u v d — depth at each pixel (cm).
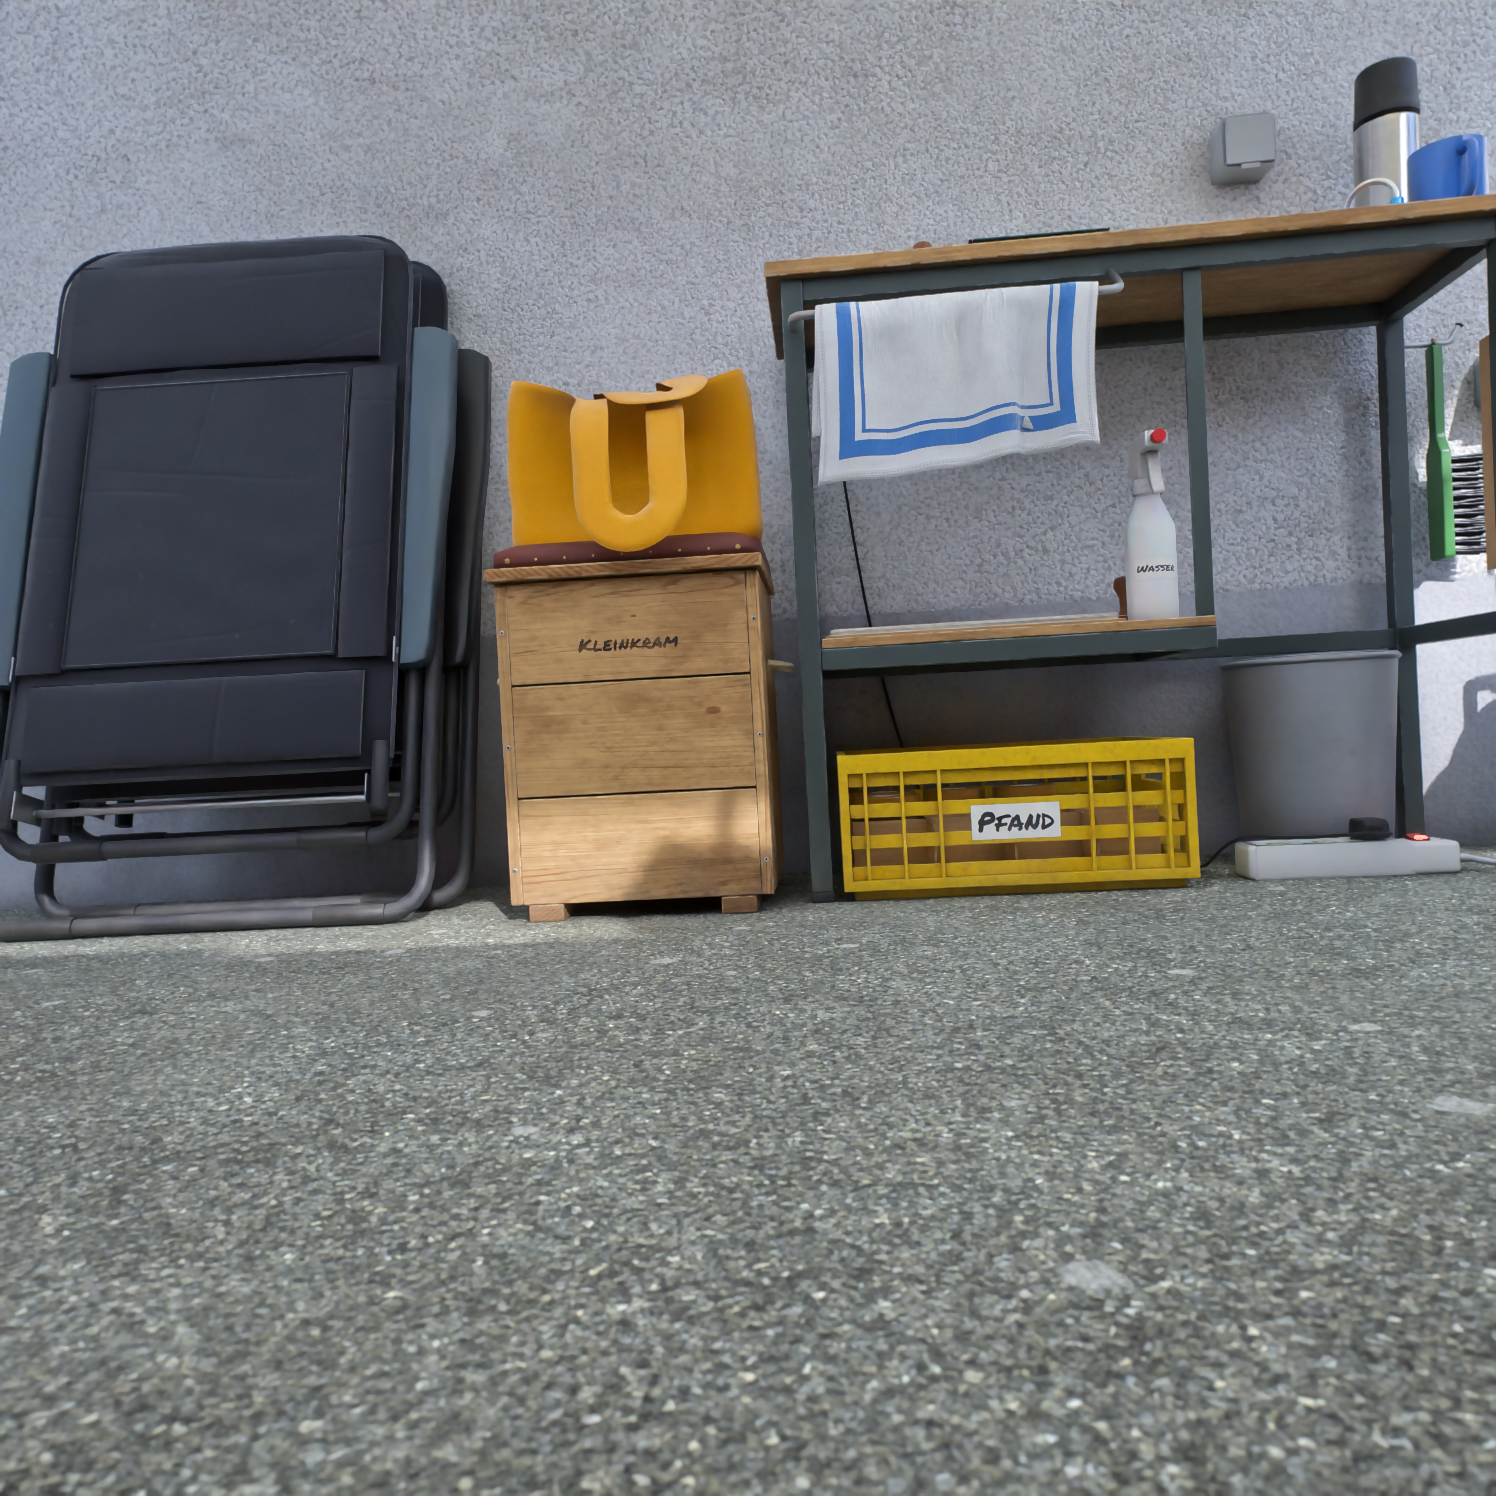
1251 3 169.7
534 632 139.0
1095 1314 42.0
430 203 178.3
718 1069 74.4
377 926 143.5
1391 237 137.6
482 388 169.3
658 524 132.4
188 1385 40.8
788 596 175.3
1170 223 170.8
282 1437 37.3
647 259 176.1
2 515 158.8
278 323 161.5
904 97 173.2
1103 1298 43.1
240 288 163.2
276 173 179.8
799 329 142.1
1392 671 149.8
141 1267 50.4
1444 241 137.2
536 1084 73.4
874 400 135.6
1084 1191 52.7
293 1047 86.3
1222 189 170.3
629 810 138.5
